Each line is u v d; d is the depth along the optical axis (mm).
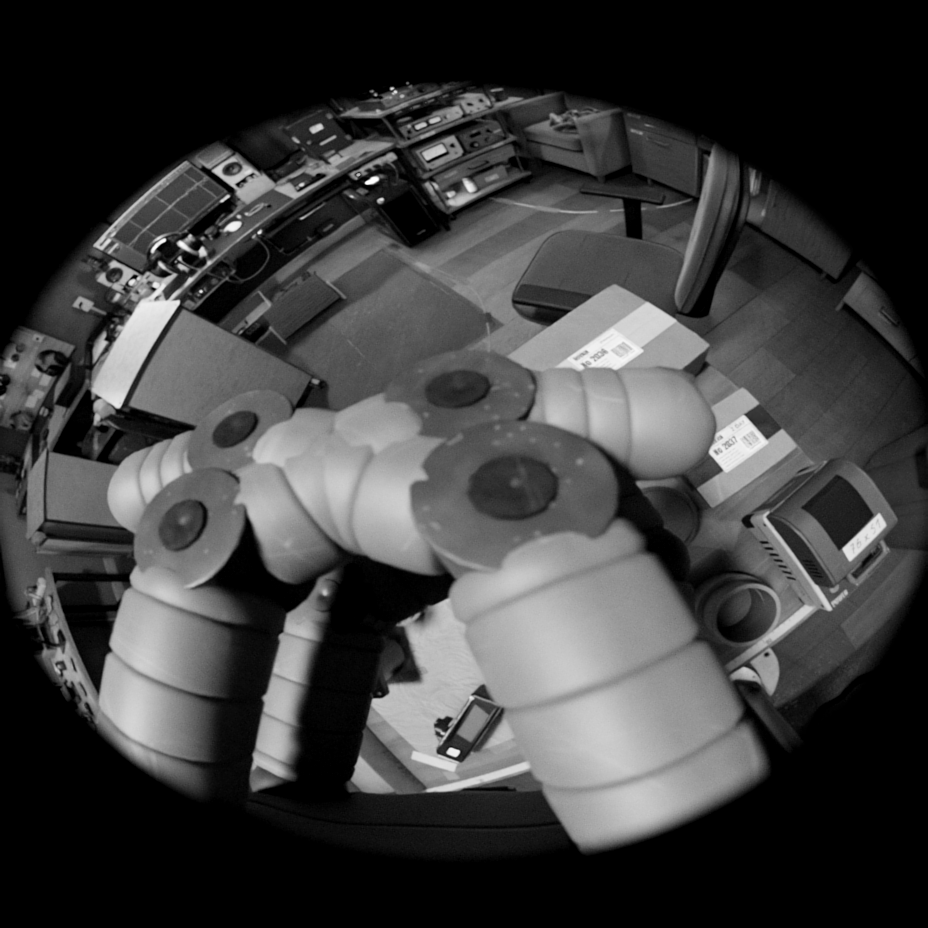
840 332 1115
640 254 977
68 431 1923
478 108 1106
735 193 376
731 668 418
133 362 1020
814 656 954
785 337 1209
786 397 1184
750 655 413
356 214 1961
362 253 1973
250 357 1396
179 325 1060
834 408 1104
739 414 436
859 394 1065
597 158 1313
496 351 1578
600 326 466
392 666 508
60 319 1304
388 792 513
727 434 437
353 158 1133
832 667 906
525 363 487
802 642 990
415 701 545
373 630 71
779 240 1133
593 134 1135
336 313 1906
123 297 1321
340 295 1895
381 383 1715
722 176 381
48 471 1277
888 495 822
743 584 369
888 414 1001
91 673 1402
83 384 1483
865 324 1045
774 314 1235
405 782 482
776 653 1018
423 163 1375
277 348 1991
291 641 64
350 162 1145
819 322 1156
